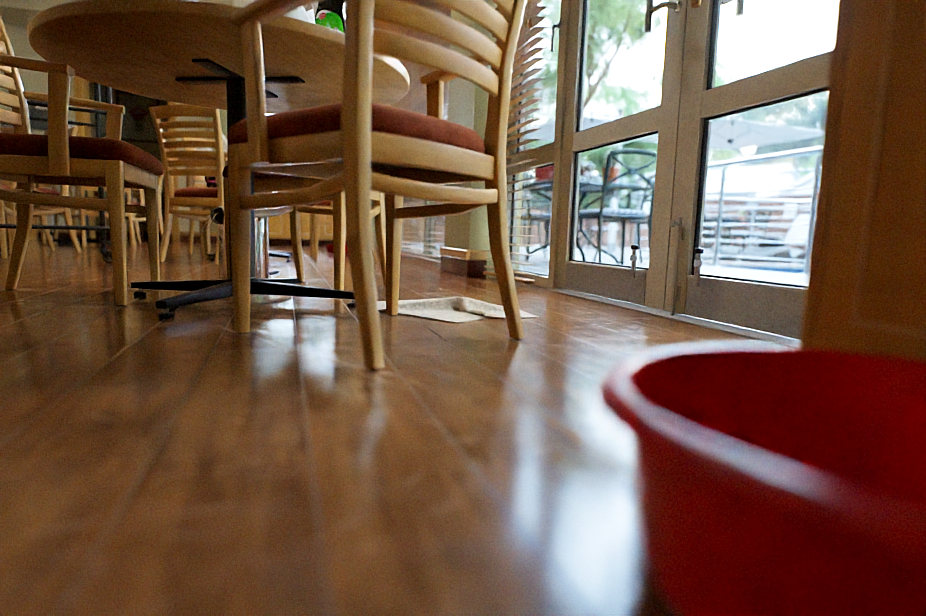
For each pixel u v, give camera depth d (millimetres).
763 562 255
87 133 7234
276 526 438
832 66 637
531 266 4356
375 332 950
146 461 549
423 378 901
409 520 455
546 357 1088
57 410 688
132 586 358
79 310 1474
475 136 1192
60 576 365
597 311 1798
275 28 1246
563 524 456
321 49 1384
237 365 945
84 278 2319
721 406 507
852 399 499
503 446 621
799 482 224
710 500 277
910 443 475
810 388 510
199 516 449
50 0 6259
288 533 429
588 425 700
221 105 2058
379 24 6307
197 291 1531
